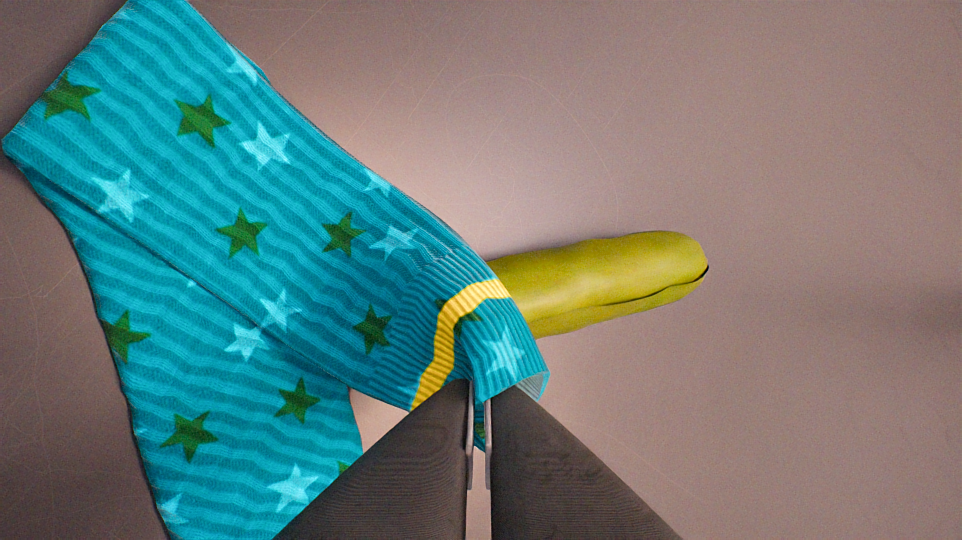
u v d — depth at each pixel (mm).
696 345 296
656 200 281
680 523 287
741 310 319
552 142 244
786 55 349
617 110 266
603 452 258
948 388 484
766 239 334
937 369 471
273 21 181
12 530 144
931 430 463
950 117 495
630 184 270
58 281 149
